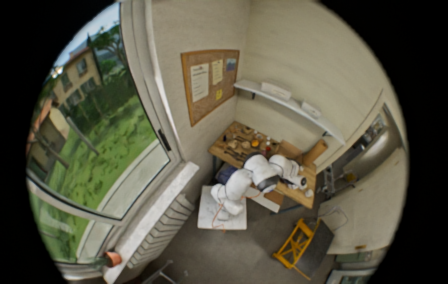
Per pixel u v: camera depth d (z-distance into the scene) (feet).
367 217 1.334
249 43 1.910
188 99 1.740
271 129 3.884
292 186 2.587
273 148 3.819
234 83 2.633
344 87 1.200
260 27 1.334
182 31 0.766
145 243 2.245
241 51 2.084
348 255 1.944
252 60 2.329
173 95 1.467
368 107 0.843
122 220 1.727
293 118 3.024
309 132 2.961
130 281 2.135
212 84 2.055
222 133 4.233
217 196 2.251
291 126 3.276
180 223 3.919
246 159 1.795
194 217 5.096
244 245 4.418
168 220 2.753
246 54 2.250
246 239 4.578
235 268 3.782
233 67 2.260
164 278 3.206
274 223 4.958
